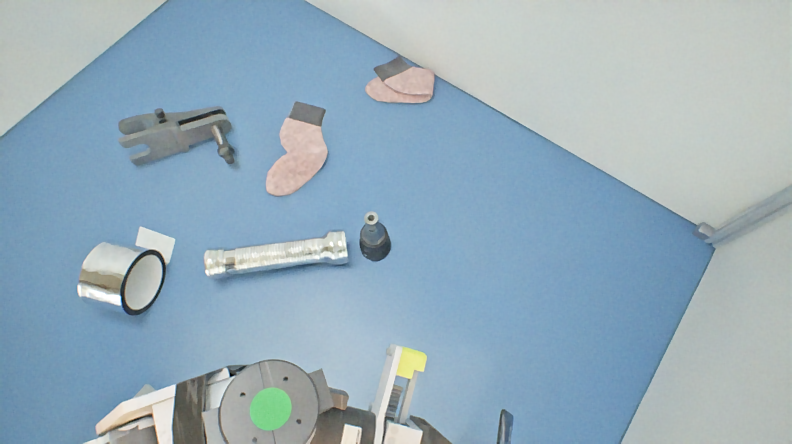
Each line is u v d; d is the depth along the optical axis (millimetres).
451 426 614
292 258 655
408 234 716
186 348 650
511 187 747
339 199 737
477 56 727
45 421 613
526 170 759
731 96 526
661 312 672
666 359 634
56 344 651
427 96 797
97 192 740
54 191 740
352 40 859
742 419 422
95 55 836
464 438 609
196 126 738
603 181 752
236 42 856
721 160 602
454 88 820
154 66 835
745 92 512
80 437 606
